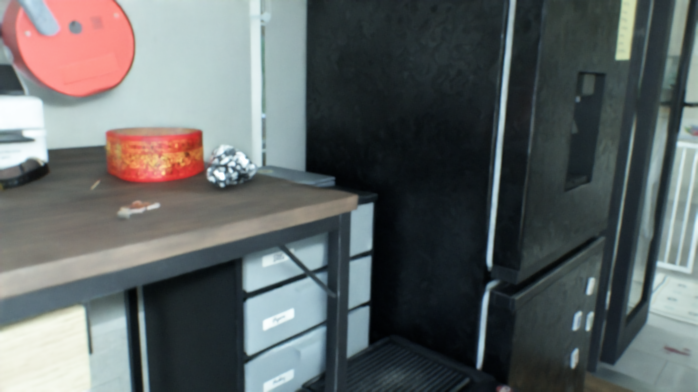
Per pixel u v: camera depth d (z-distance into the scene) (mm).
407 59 1024
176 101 1236
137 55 1147
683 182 4984
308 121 1240
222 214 497
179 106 1244
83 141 1092
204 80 1282
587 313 1333
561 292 1139
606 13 1053
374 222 1089
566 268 1138
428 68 994
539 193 942
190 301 944
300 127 1551
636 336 2302
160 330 1045
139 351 1057
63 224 450
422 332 1099
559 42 894
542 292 1045
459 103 960
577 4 927
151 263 421
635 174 1874
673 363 2085
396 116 1062
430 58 988
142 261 410
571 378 1322
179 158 657
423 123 1020
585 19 969
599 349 1975
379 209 1129
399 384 919
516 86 882
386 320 1163
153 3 1155
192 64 1251
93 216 478
